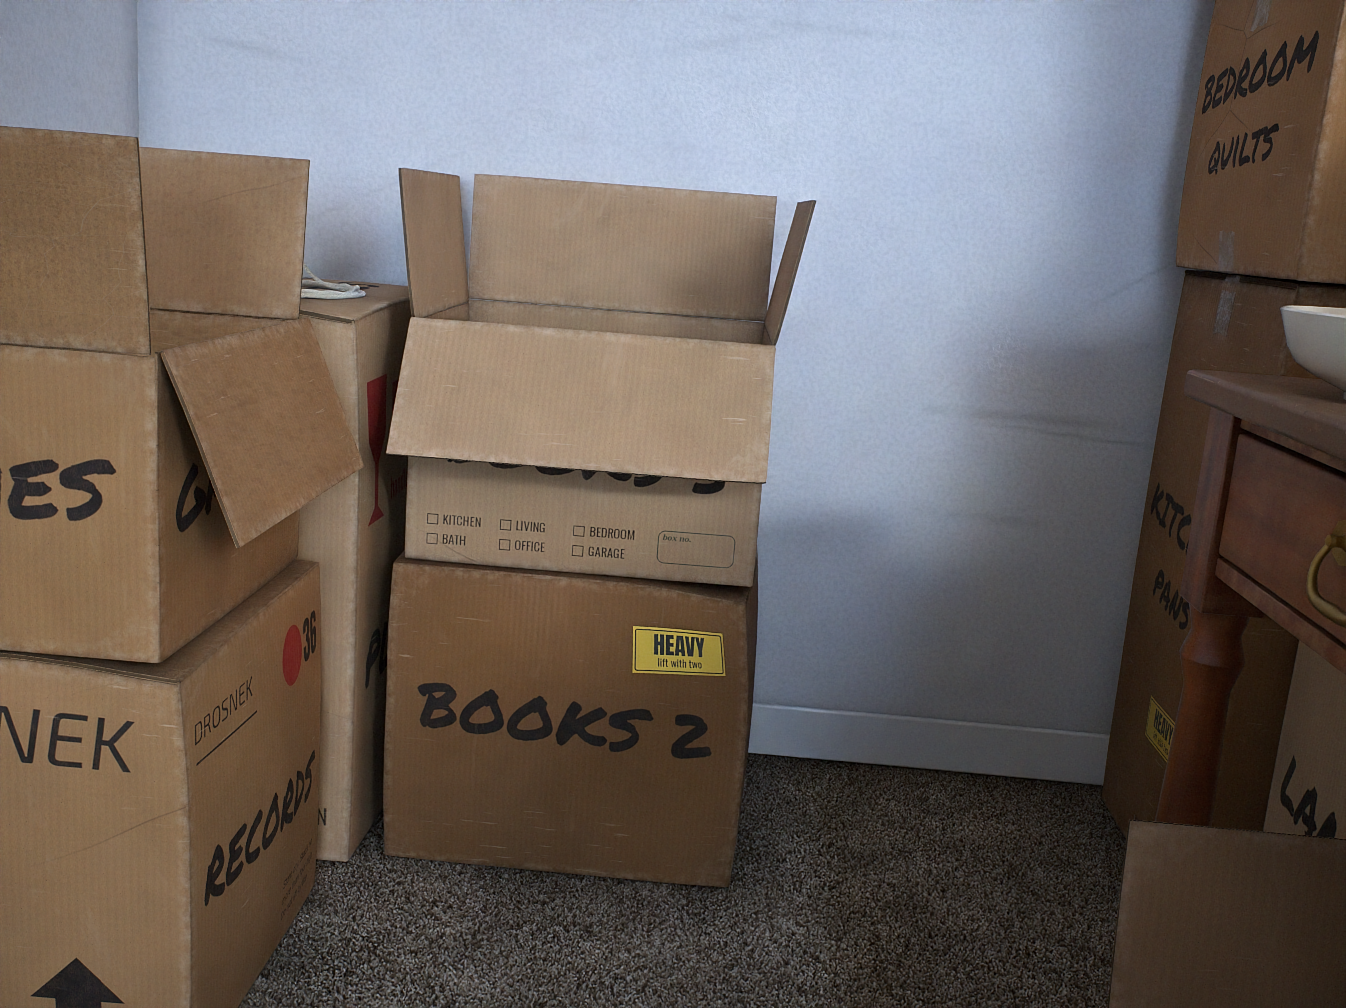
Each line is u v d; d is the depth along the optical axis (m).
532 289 1.911
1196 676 0.999
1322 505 0.801
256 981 1.428
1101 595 2.052
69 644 1.168
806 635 2.092
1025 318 1.967
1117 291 1.951
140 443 1.126
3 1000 1.243
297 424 1.350
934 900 1.711
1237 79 1.660
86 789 1.192
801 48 1.902
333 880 1.649
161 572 1.156
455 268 1.826
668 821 1.672
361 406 1.569
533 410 1.522
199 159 1.468
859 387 2.003
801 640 2.095
